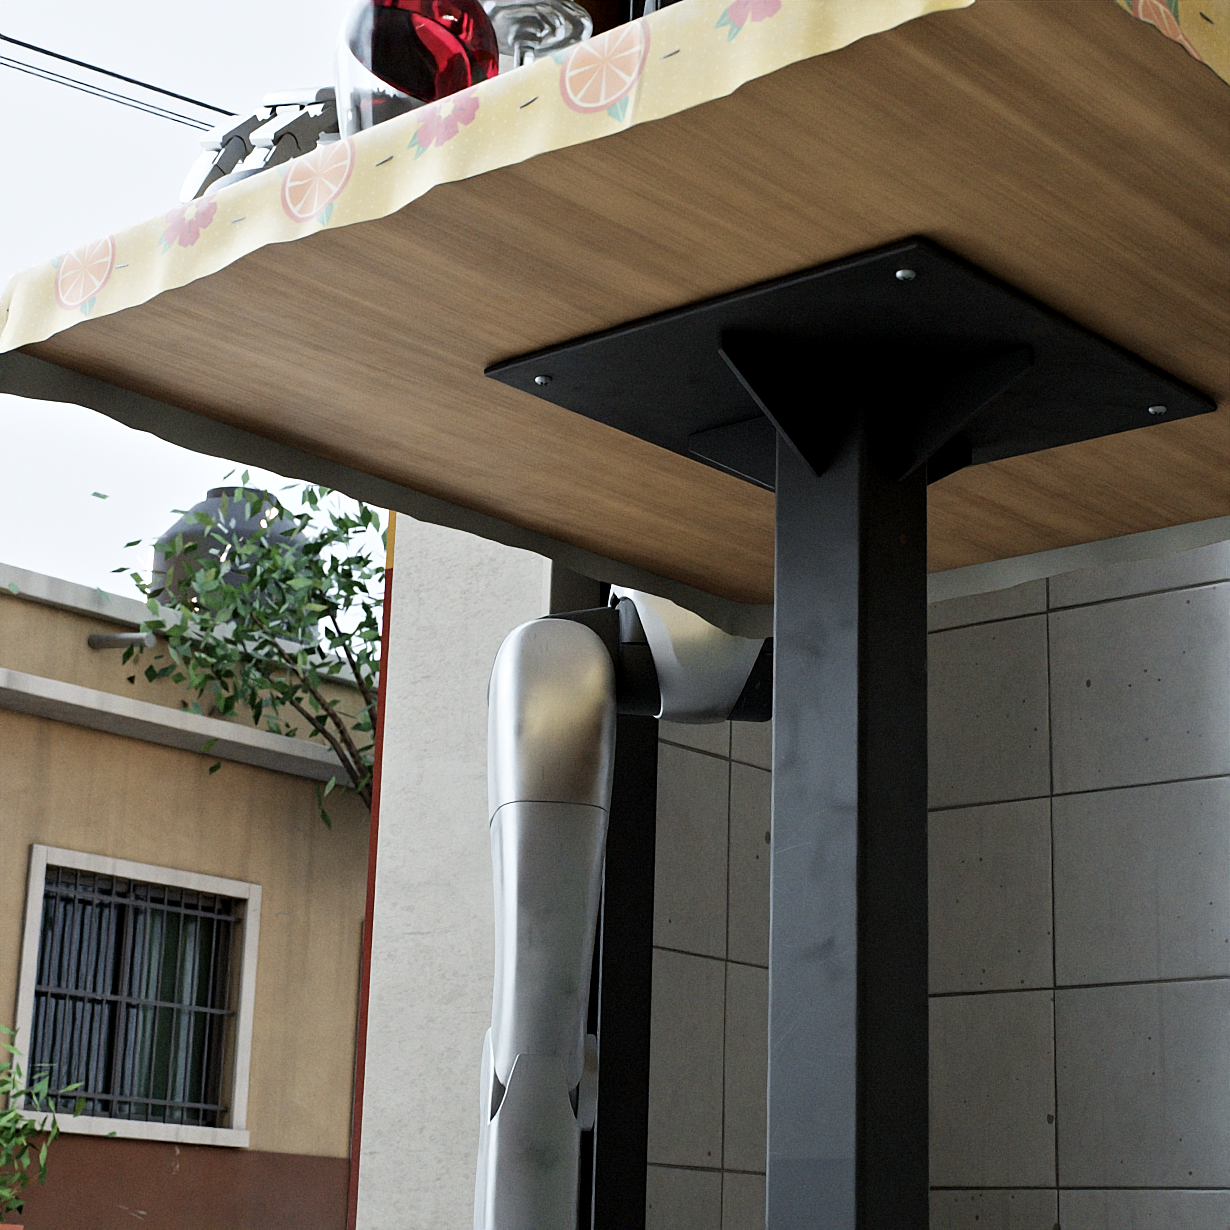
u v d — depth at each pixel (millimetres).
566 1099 1830
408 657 2466
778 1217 1301
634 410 1473
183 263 1297
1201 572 2569
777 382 1378
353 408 1507
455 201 1215
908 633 1381
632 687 1948
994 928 2643
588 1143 2255
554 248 1265
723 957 2453
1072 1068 2543
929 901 2707
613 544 1762
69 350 1430
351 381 1462
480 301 1337
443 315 1358
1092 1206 2494
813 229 1232
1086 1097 2525
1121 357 1366
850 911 1314
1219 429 1489
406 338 1393
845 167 1163
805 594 1382
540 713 1876
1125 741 2586
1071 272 1272
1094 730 2614
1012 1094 2584
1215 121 1105
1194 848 2505
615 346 1374
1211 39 1046
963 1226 2589
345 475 1616
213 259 1281
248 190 1278
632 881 2253
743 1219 2414
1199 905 2488
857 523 1369
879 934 1316
